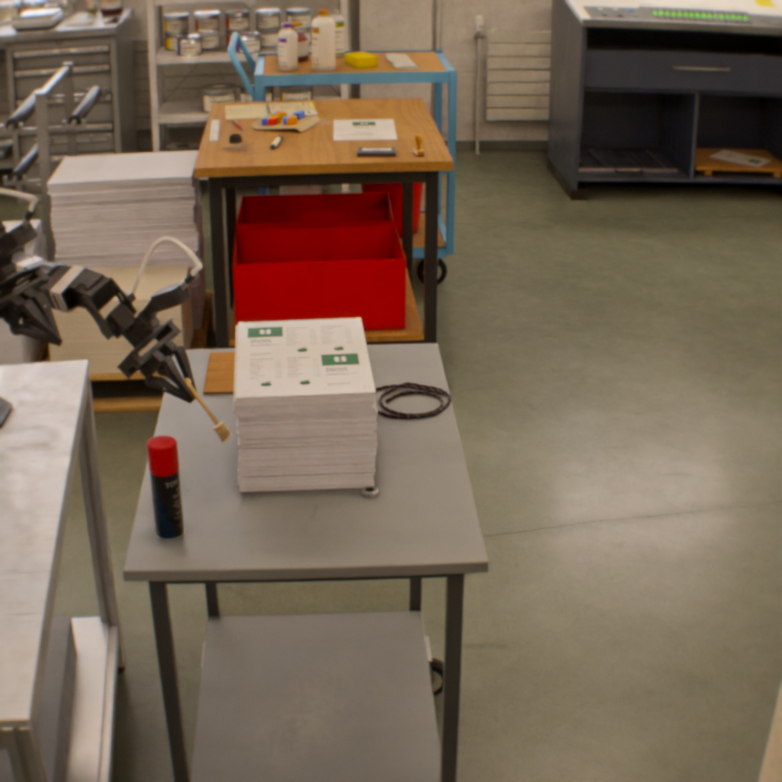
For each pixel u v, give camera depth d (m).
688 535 3.359
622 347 4.544
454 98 4.729
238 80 6.777
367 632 2.566
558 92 6.420
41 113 4.441
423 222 5.294
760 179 6.281
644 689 2.754
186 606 3.059
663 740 2.589
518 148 7.169
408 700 2.362
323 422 1.885
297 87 6.157
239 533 1.808
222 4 6.693
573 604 3.071
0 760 2.148
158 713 2.677
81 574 3.178
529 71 6.885
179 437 2.083
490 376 4.309
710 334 4.663
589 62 5.932
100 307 1.838
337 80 4.664
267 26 6.192
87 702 2.472
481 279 5.187
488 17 6.843
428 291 4.003
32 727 1.517
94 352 3.976
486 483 3.632
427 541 1.791
